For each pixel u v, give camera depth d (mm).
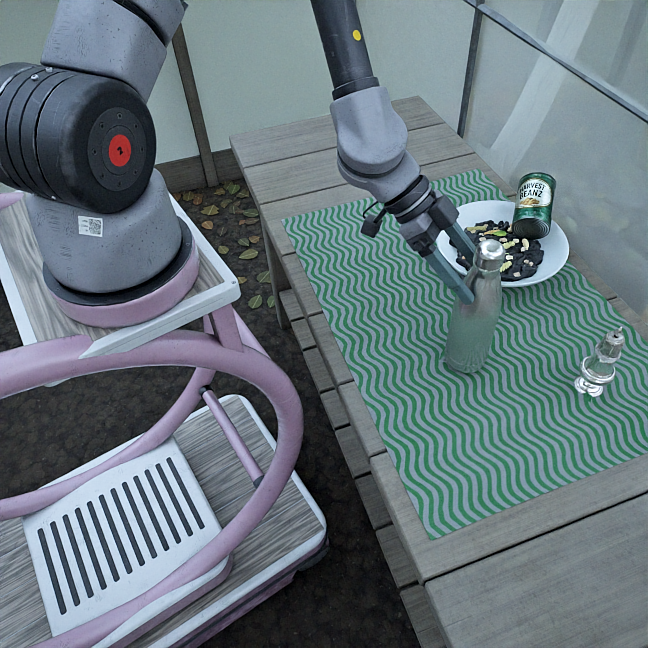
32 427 1708
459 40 1546
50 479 1588
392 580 1368
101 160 504
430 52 1702
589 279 1038
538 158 1329
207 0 2001
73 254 575
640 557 703
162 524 1212
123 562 1159
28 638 1142
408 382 897
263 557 1232
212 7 2023
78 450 1648
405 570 1195
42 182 502
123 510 1235
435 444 820
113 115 502
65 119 464
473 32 1439
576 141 1191
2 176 525
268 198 1250
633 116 1029
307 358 1595
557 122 1230
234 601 1182
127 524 1213
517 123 1377
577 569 697
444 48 1625
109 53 508
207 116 2311
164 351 664
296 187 1274
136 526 1211
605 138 1111
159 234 593
